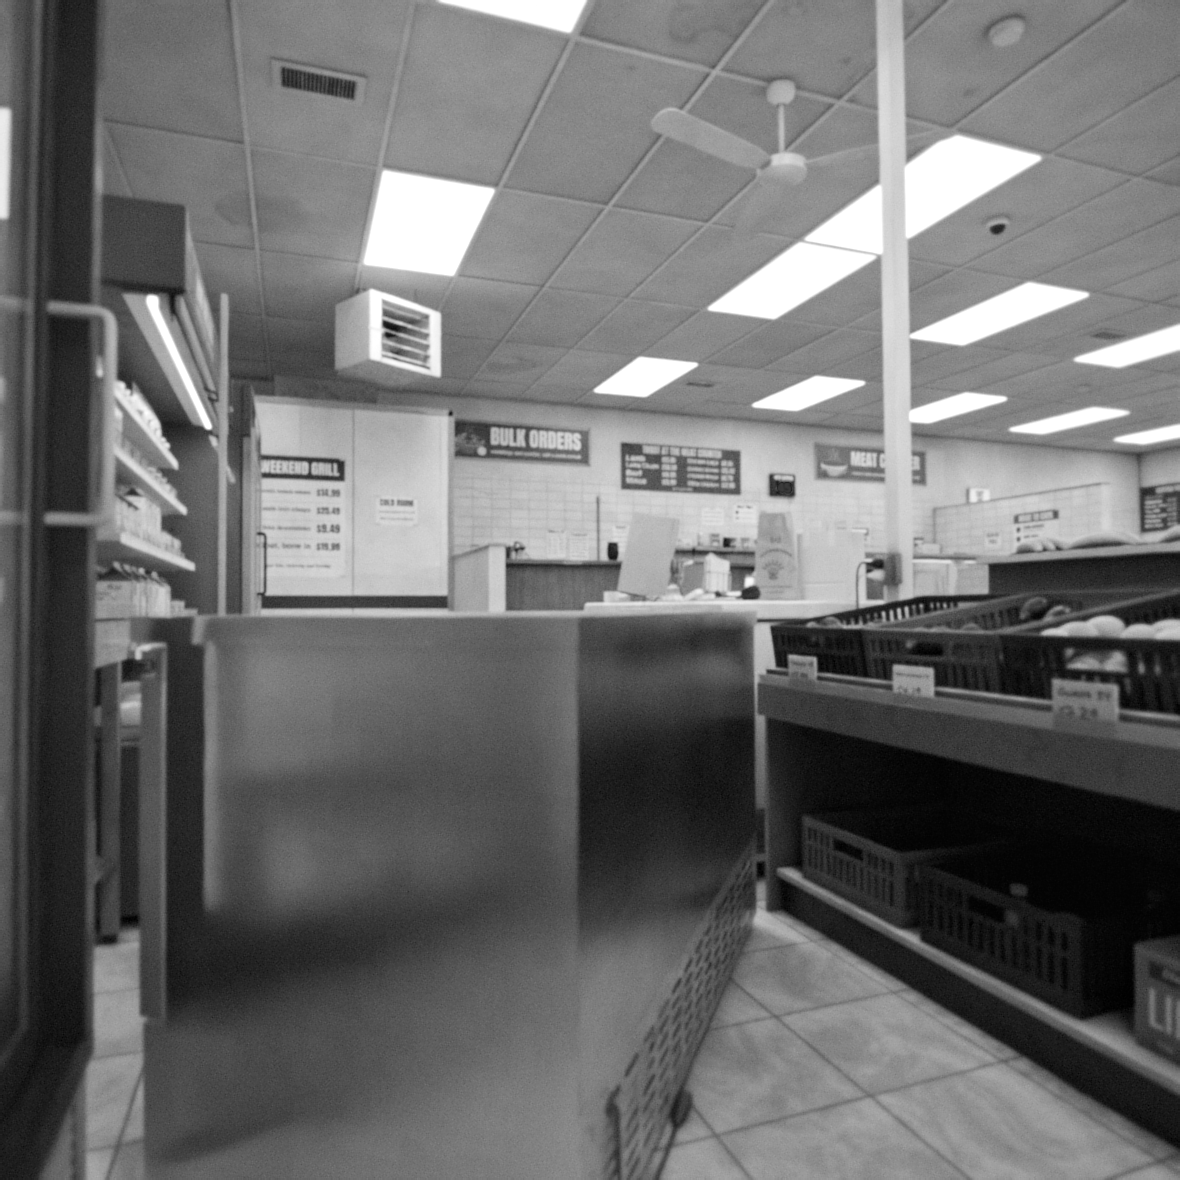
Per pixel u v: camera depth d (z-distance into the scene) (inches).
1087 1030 56.02
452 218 181.90
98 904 86.23
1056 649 57.44
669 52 127.91
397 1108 41.12
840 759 95.09
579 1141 37.88
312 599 231.21
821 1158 50.23
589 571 212.69
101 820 82.77
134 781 87.68
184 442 159.59
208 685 45.76
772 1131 52.91
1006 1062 60.66
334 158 157.29
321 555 232.57
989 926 64.71
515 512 341.43
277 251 198.79
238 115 143.46
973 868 73.55
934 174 163.70
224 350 92.04
